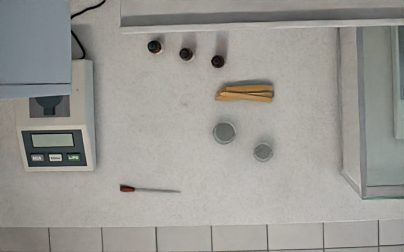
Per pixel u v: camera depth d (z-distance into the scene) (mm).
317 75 1970
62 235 2871
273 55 1970
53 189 1970
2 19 997
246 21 1350
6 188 1970
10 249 2871
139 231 2871
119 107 1970
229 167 1970
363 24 1336
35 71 1145
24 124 1871
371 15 1350
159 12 1350
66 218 1970
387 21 1335
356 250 2871
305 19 1350
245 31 1970
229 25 1335
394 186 1550
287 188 1970
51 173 1970
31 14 1130
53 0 1256
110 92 1970
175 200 1970
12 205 1970
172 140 1970
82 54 1970
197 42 1970
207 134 1970
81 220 1970
